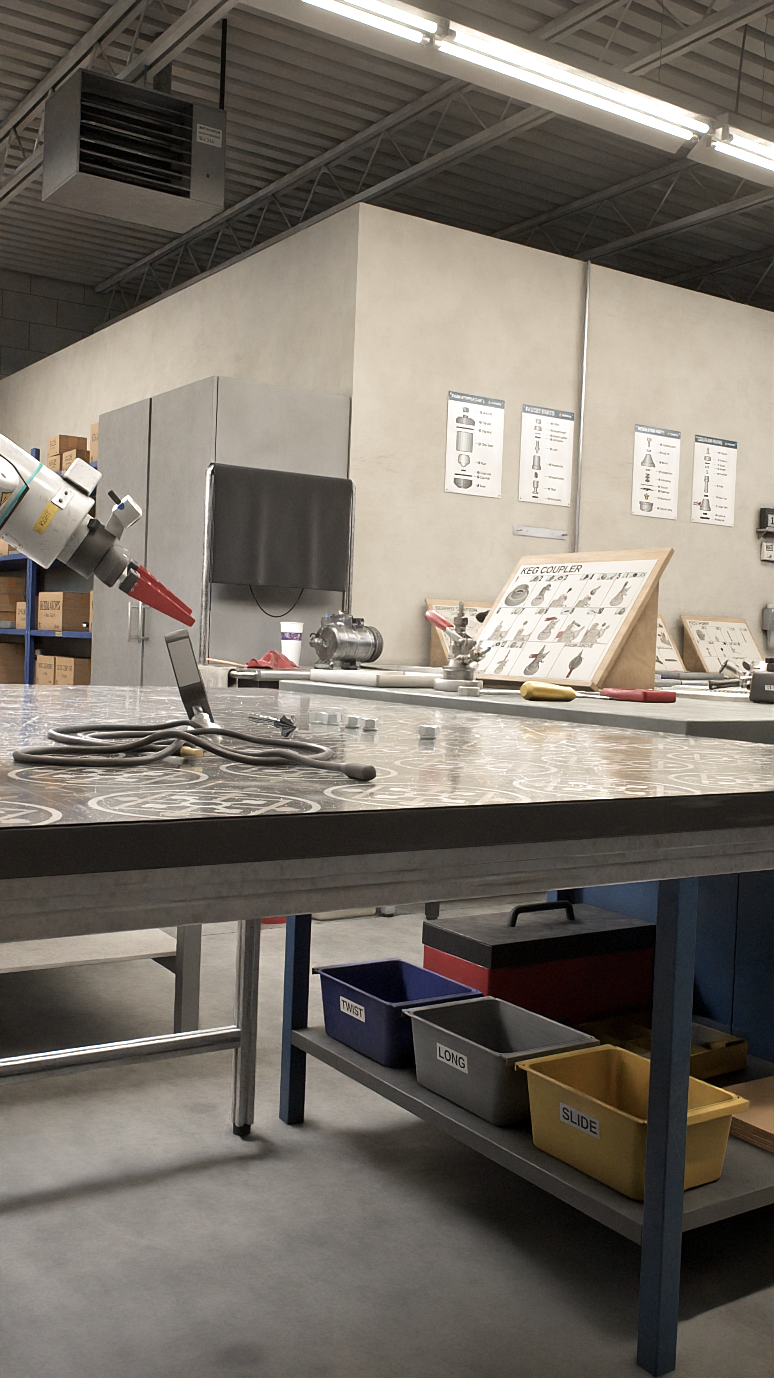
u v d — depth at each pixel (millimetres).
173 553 5031
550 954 2615
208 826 723
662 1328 1772
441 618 2442
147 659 5231
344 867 785
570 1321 1912
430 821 807
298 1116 2653
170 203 5135
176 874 724
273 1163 2444
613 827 893
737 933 2627
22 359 9324
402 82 5901
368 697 2363
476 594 5476
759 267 8496
